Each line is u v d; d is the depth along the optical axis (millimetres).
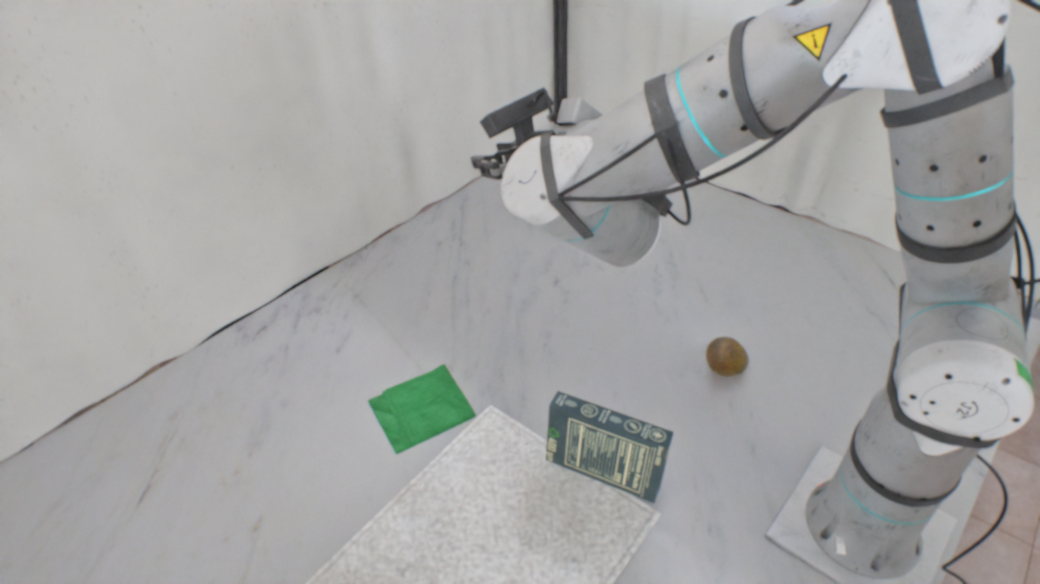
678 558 947
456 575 940
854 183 1456
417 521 1008
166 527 1026
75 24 964
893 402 735
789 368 1214
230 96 1183
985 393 649
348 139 1415
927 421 701
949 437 695
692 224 1581
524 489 1042
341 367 1273
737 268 1445
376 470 1088
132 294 1199
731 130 604
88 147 1038
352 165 1452
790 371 1208
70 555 998
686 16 1519
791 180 1567
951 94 582
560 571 937
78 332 1152
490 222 1630
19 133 968
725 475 1048
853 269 1422
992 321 682
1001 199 628
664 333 1301
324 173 1403
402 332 1340
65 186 1041
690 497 1021
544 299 1397
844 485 879
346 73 1345
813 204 1560
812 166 1504
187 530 1020
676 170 641
